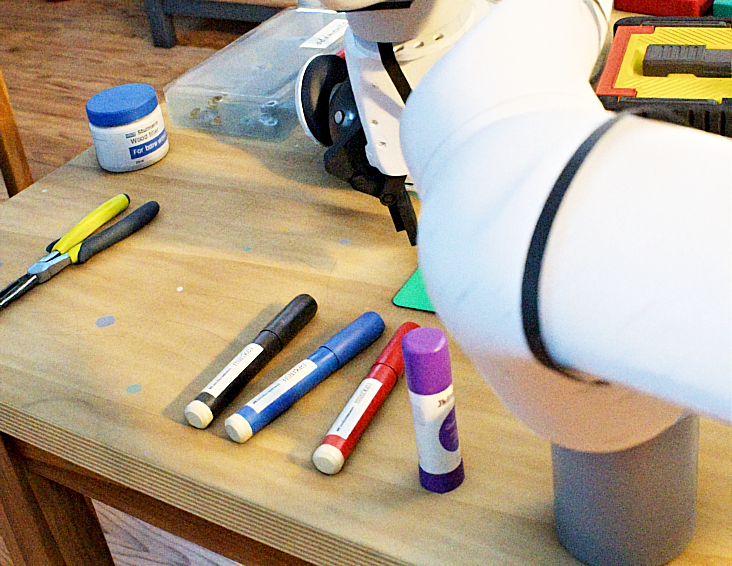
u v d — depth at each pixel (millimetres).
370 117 741
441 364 634
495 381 399
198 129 1159
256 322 855
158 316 880
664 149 351
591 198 349
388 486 689
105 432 770
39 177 3204
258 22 4006
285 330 815
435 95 476
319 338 827
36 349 866
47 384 825
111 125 1074
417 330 643
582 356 341
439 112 473
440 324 821
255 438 744
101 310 899
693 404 323
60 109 3604
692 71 1049
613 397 392
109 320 885
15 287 926
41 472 984
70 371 835
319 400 768
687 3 1214
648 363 328
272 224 975
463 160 381
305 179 1035
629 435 424
